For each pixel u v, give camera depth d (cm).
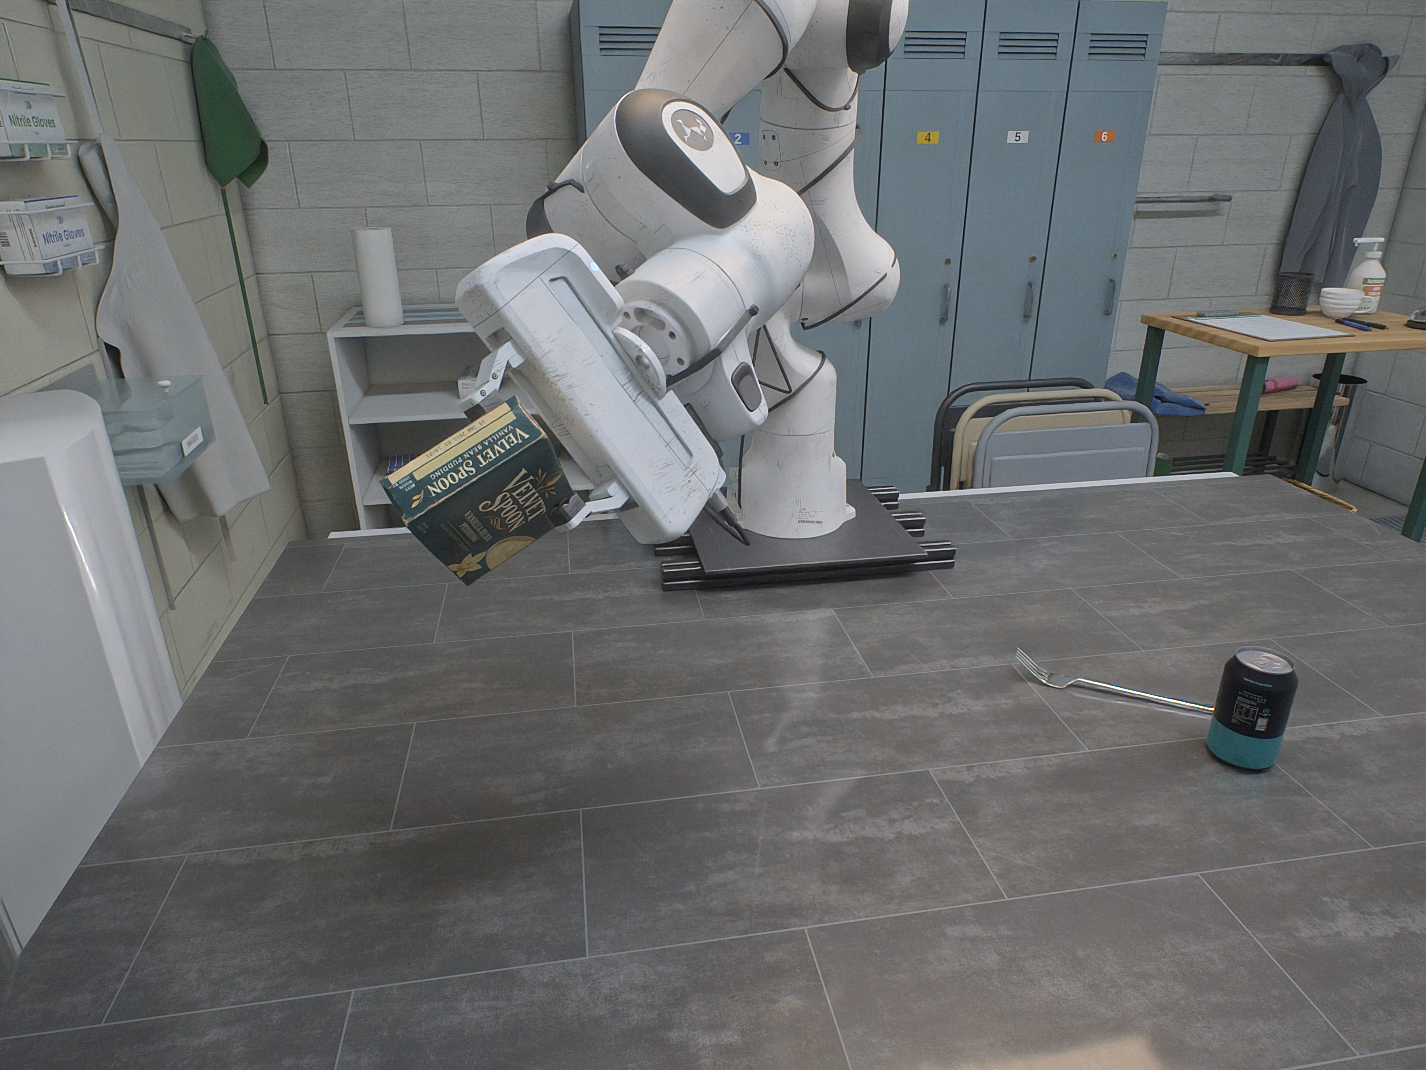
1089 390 219.5
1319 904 68.6
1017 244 300.0
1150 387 238.1
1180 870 71.9
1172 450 398.0
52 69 182.4
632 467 55.8
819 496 122.9
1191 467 381.3
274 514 302.5
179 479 215.5
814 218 106.4
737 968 63.6
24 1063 57.4
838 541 122.3
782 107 99.7
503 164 304.8
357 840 75.6
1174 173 349.4
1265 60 338.5
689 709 92.7
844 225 107.7
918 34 269.7
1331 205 354.1
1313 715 91.0
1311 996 61.3
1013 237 298.8
